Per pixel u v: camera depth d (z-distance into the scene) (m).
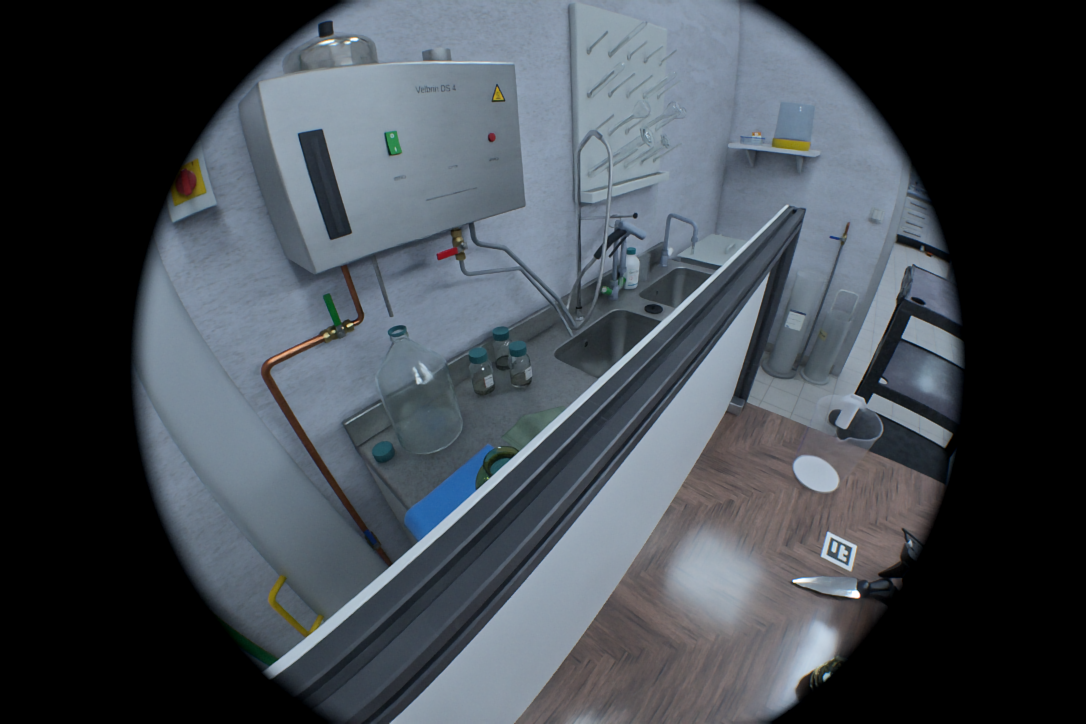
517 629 0.345
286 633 1.005
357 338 0.896
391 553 1.262
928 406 1.236
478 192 0.769
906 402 1.301
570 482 0.217
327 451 0.938
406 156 0.624
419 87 0.588
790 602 0.627
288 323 0.757
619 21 1.098
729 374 0.851
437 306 1.045
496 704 0.394
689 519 0.796
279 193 0.525
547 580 0.358
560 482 0.218
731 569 0.695
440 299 1.044
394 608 0.162
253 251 0.655
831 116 1.776
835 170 1.911
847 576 0.645
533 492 0.223
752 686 0.520
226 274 0.631
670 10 1.311
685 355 0.317
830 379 2.439
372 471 0.976
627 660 0.581
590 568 0.475
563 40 1.006
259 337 0.719
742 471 0.888
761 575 0.678
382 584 0.172
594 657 0.589
